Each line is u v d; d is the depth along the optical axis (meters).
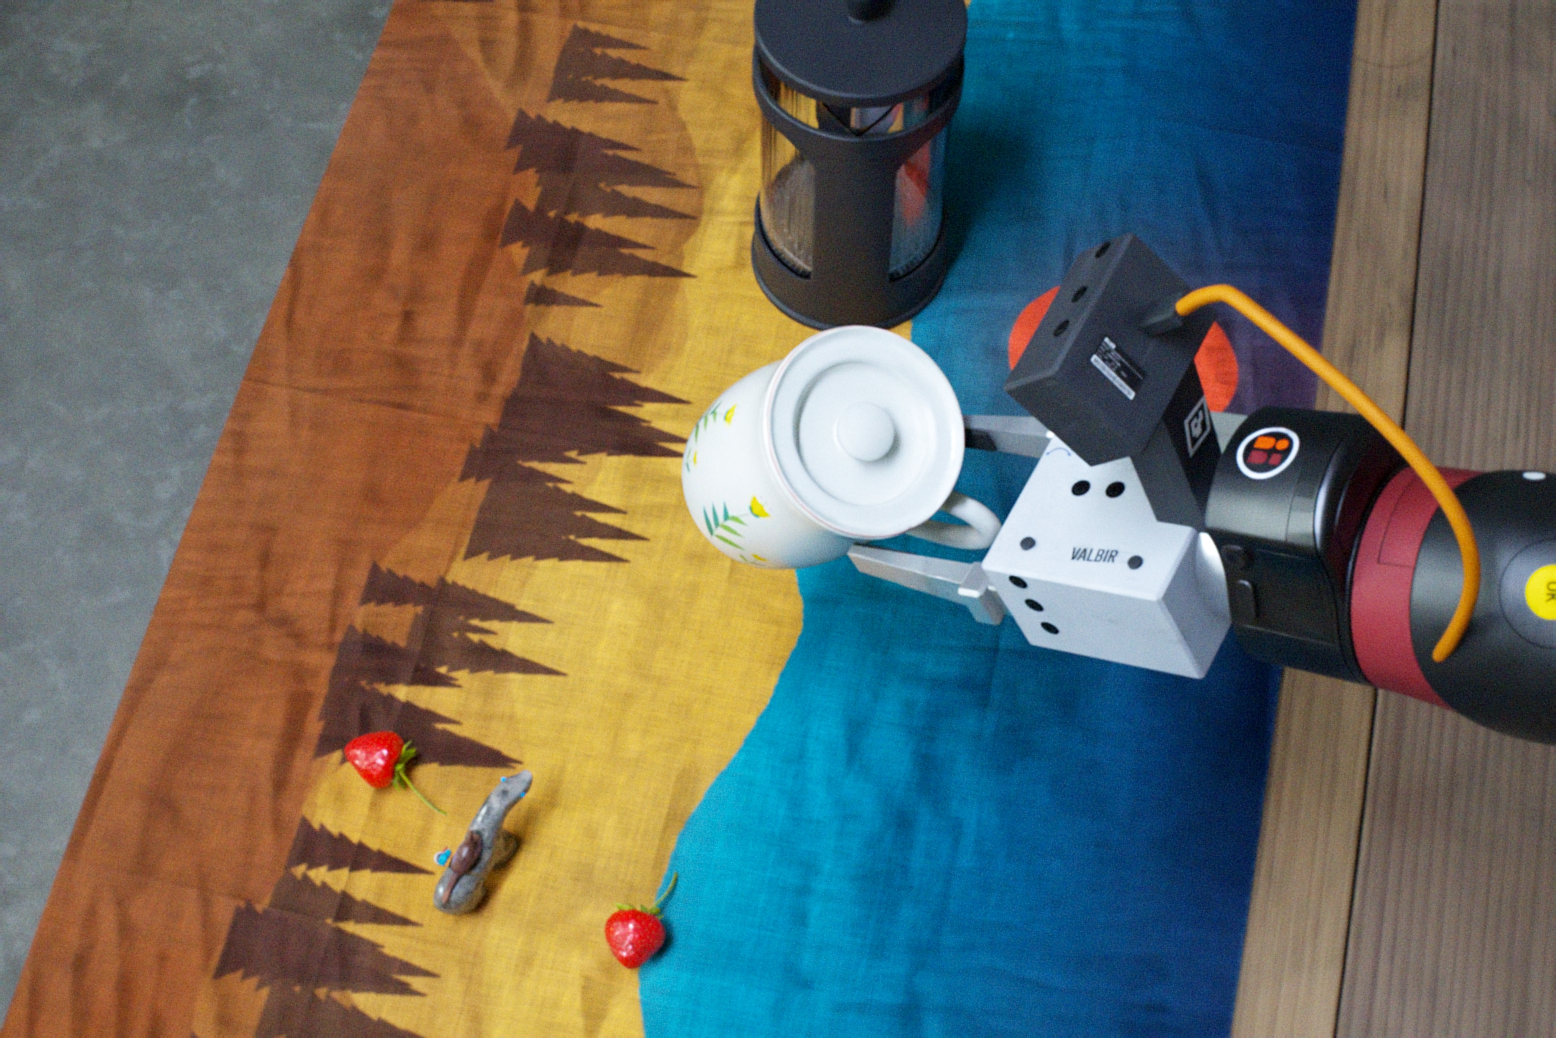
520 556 1.288
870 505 1.011
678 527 1.296
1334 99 1.445
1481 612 0.819
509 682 1.250
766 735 1.235
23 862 2.015
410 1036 1.155
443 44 1.467
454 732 1.236
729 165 1.419
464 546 1.291
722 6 1.482
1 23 2.490
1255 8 1.482
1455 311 1.369
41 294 2.311
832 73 1.193
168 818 1.212
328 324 1.363
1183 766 1.225
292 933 1.181
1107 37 1.469
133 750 1.231
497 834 1.167
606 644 1.261
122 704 1.244
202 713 1.241
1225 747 1.231
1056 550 0.939
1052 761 1.227
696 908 1.188
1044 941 1.179
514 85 1.450
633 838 1.207
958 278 1.378
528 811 1.214
